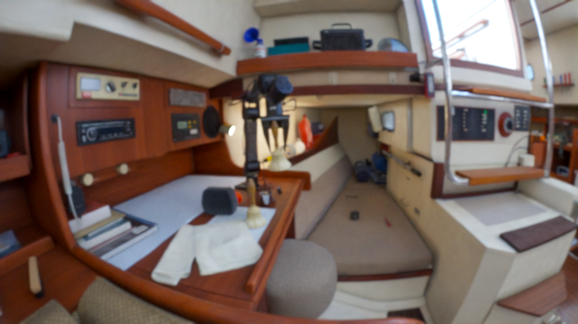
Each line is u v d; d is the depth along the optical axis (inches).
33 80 11.30
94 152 19.36
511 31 31.11
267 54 45.29
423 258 34.77
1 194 11.33
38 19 6.32
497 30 37.60
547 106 23.94
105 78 19.79
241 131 55.86
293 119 82.51
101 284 10.55
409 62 36.25
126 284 11.36
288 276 25.66
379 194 71.94
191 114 40.58
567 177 31.70
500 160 36.14
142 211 29.96
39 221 15.33
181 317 10.56
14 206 13.41
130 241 19.76
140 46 19.18
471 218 29.10
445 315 25.94
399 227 47.81
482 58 48.64
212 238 23.10
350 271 37.37
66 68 14.32
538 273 15.64
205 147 55.86
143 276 15.21
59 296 7.80
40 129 11.50
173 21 19.39
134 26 16.30
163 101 32.36
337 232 49.27
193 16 25.04
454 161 38.92
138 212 29.43
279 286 24.19
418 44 37.42
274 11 45.37
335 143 103.99
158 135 31.45
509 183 36.24
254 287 14.95
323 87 42.20
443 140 39.28
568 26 20.80
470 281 22.19
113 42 15.80
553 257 14.65
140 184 38.21
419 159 49.55
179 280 15.62
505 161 35.77
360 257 38.39
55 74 13.03
